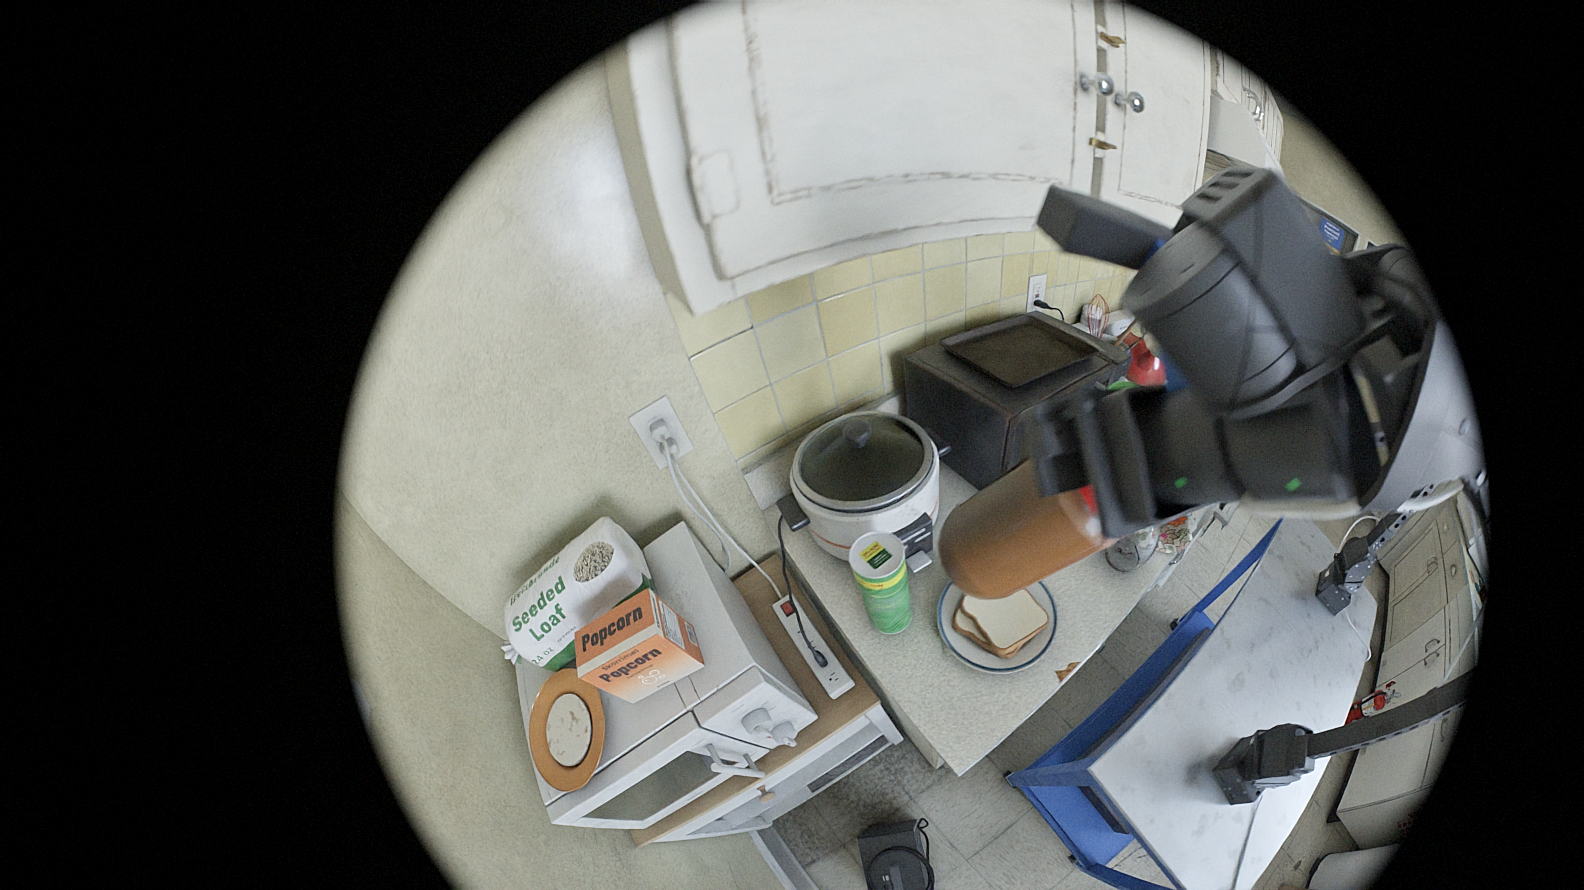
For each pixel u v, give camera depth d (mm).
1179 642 1209
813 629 713
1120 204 344
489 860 147
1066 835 895
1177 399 139
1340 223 760
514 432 341
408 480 211
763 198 174
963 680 545
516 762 335
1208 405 103
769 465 693
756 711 455
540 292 262
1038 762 1046
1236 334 71
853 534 564
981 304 762
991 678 544
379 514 171
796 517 575
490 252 168
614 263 312
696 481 630
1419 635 707
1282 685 506
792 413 671
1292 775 274
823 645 694
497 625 449
